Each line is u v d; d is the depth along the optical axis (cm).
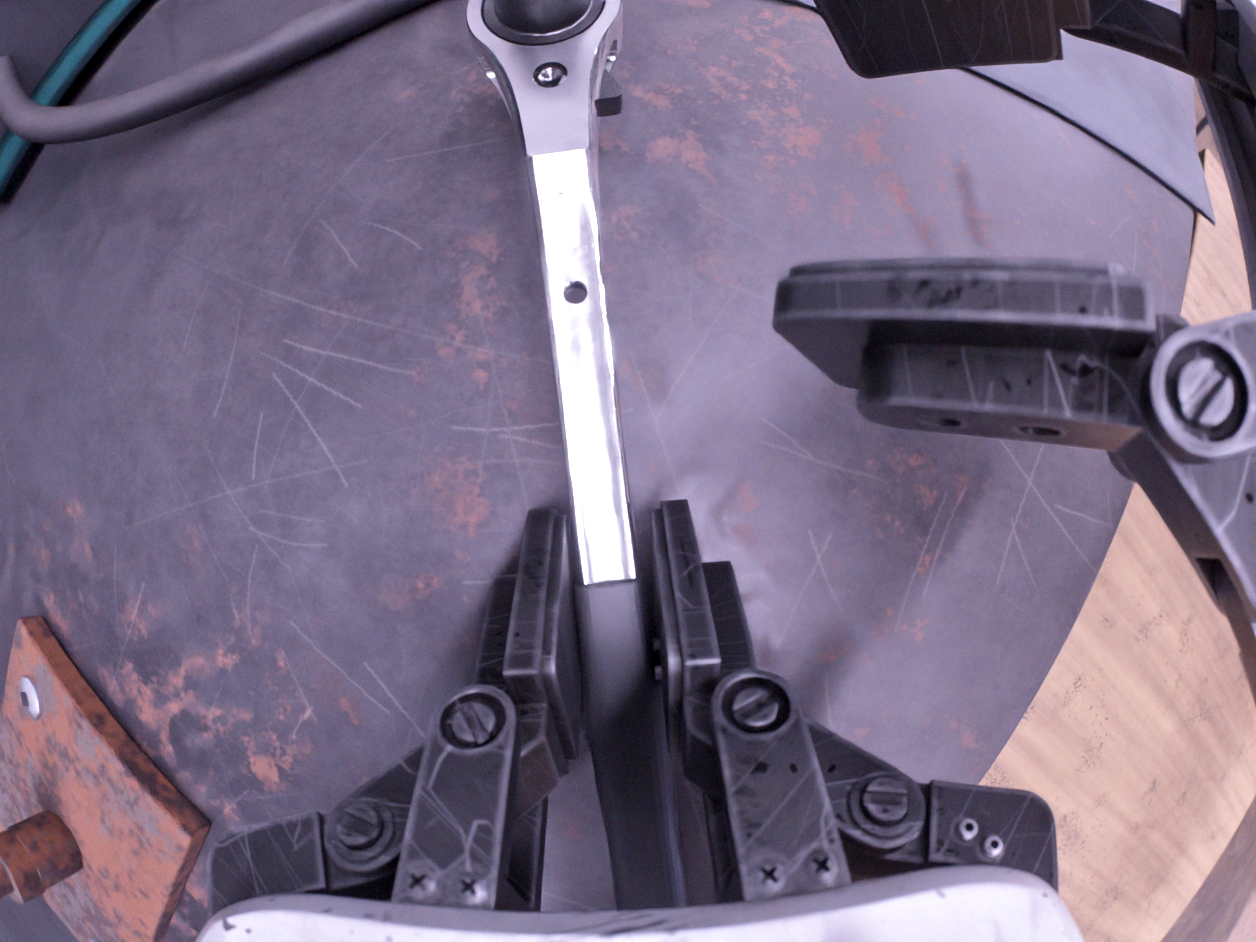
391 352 12.9
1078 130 13.1
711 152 13.1
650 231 13.0
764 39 13.4
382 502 12.7
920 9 5.9
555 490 12.6
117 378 13.1
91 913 10.8
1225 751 21.9
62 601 12.7
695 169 13.1
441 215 13.1
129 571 12.7
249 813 12.2
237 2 14.2
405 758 7.0
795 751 6.2
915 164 13.0
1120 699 22.7
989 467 12.4
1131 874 21.6
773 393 12.7
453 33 13.6
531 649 7.6
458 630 12.5
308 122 13.5
